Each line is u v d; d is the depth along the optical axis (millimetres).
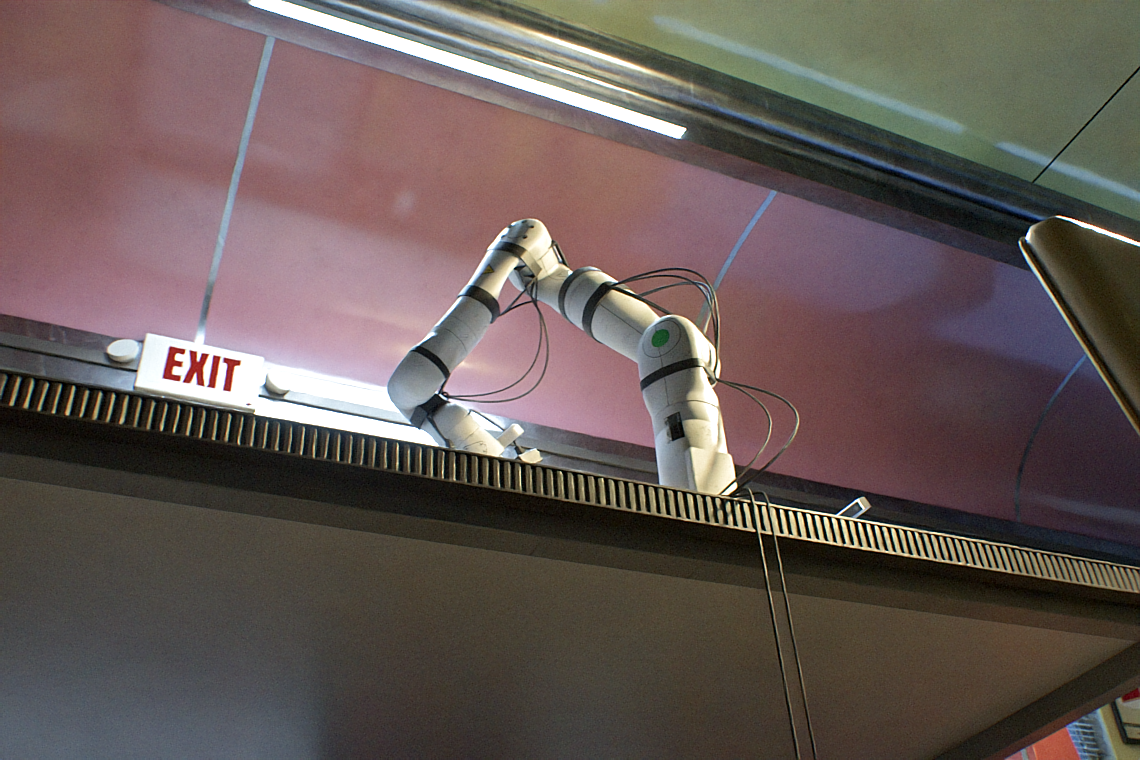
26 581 1336
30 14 2736
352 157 3136
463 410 1707
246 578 1359
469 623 1491
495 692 1683
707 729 1862
